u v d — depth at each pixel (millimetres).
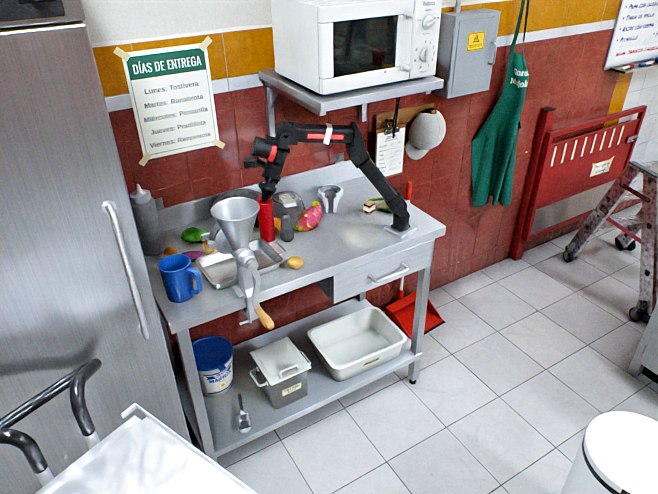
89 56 1006
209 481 1079
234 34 1782
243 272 1585
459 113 2532
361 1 1523
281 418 2081
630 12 2848
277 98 1982
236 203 1560
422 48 1691
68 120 1040
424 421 2310
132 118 1735
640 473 1426
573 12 2621
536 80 2716
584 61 2851
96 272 1226
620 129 3241
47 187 1079
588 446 1509
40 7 927
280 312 2528
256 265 1519
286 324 2589
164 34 1672
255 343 2441
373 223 2015
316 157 2207
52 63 979
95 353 1328
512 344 2715
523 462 2136
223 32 1760
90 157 1096
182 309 1587
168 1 1632
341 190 2189
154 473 1094
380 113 2266
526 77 2474
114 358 1366
